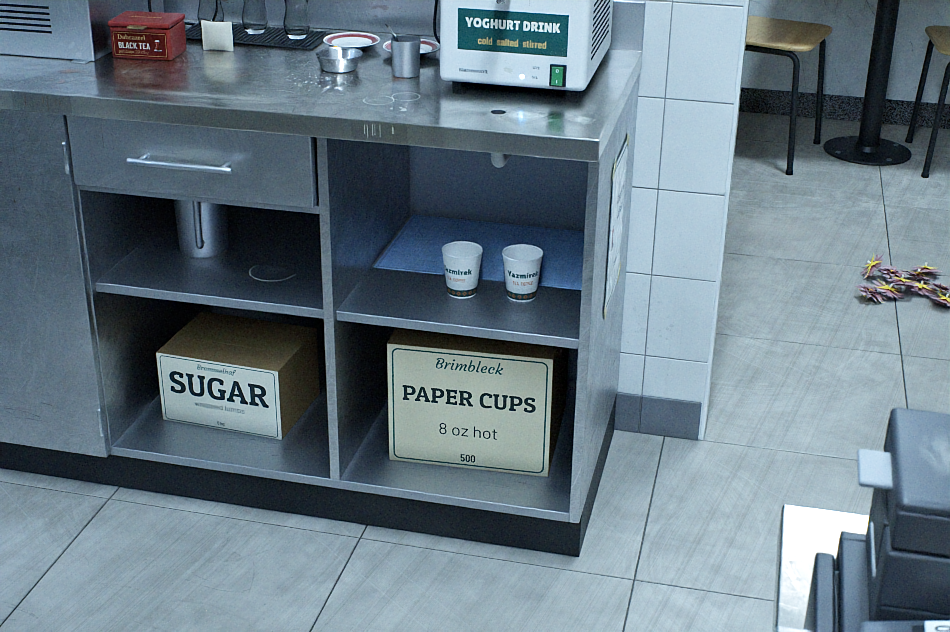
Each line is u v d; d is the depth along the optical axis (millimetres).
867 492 2864
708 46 2663
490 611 2489
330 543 2676
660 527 2739
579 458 2494
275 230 2849
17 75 2476
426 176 2896
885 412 3175
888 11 4644
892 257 4021
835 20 5097
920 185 4592
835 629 928
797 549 1165
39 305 2612
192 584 2550
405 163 2859
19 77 2464
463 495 2606
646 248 2882
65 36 2557
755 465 2957
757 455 2995
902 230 4217
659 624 2460
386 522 2716
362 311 2497
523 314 2494
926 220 4297
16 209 2526
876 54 4722
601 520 2760
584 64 2340
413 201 2929
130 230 2723
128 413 2809
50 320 2621
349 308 2508
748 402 3212
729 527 2742
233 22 2858
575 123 2249
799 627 1070
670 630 2445
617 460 2970
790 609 1090
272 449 2749
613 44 2688
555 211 2860
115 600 2502
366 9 2779
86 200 2530
